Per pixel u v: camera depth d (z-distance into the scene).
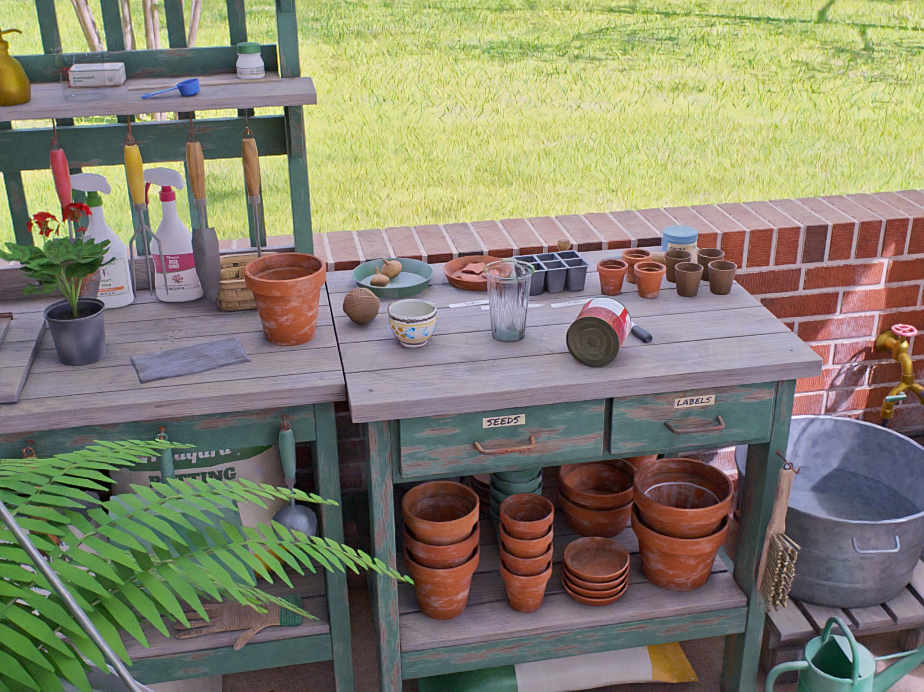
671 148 7.091
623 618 2.169
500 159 7.074
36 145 2.123
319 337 2.061
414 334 1.983
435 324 2.007
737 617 2.218
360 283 2.233
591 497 2.328
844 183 6.338
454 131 7.737
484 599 2.213
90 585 0.443
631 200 6.149
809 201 2.722
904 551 2.318
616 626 2.169
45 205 6.276
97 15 14.728
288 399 1.882
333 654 2.170
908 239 2.628
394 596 2.031
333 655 2.171
